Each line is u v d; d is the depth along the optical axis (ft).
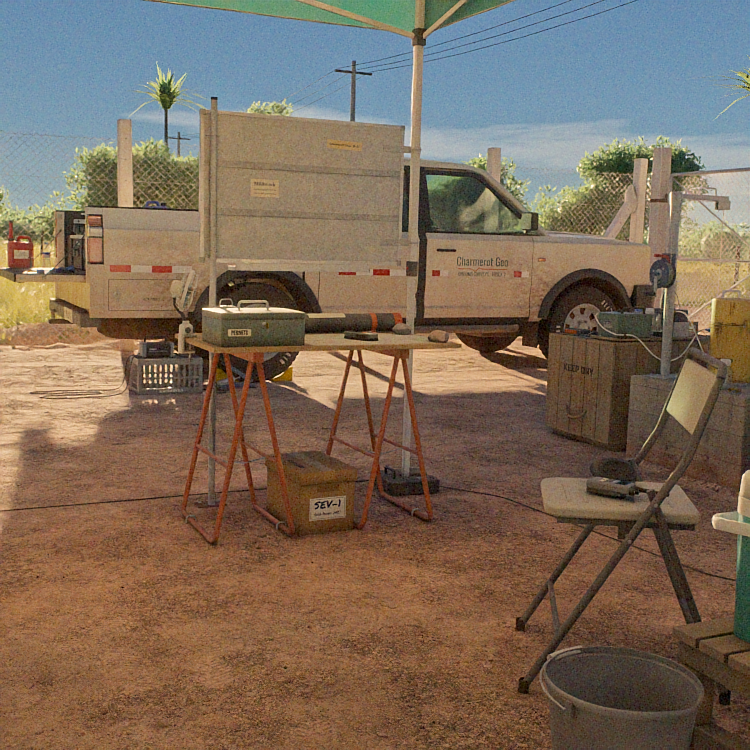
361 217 14.030
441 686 8.176
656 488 8.746
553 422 19.336
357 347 12.030
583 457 17.388
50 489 14.201
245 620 9.486
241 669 8.397
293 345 11.797
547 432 19.676
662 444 16.449
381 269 26.476
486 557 11.618
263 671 8.370
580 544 9.252
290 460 12.882
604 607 10.090
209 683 8.113
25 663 8.401
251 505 13.631
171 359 23.266
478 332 28.045
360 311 26.405
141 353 23.261
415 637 9.185
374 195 14.091
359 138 13.888
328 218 13.824
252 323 11.523
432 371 28.812
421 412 21.644
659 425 9.031
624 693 6.789
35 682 8.048
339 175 13.832
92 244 23.271
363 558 11.458
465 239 27.439
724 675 6.437
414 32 13.949
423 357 32.369
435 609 9.908
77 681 8.087
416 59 13.975
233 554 11.476
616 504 8.155
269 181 13.420
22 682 8.042
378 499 14.136
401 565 11.241
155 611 9.654
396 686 8.153
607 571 7.887
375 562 11.325
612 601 10.267
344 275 26.055
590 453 17.748
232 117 13.101
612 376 17.702
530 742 7.287
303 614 9.680
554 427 19.316
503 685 8.226
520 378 27.781
